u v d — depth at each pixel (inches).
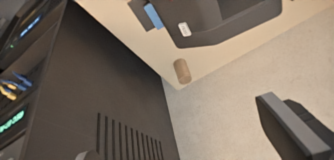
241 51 25.92
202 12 13.75
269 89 22.51
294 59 22.56
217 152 22.22
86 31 20.45
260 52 25.43
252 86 23.79
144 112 22.29
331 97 18.67
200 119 25.36
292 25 24.19
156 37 21.72
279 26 23.93
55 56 14.96
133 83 23.51
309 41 22.55
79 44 18.32
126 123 18.41
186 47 17.29
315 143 2.15
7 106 17.61
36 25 27.38
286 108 2.80
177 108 28.16
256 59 25.25
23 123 13.77
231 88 25.15
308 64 21.40
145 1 15.53
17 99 16.95
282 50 23.91
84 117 14.44
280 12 14.96
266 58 24.57
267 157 19.29
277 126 2.74
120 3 18.20
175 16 14.63
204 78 28.18
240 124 22.36
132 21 19.76
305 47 22.48
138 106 21.82
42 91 12.46
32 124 10.81
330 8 23.05
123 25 19.90
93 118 15.16
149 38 21.64
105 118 16.24
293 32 24.22
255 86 23.59
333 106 18.24
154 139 21.26
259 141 20.43
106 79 19.20
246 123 22.06
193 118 25.97
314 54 21.53
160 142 21.87
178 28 15.59
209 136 23.63
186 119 26.47
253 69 24.80
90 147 13.54
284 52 23.65
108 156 14.53
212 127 23.97
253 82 23.97
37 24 27.32
